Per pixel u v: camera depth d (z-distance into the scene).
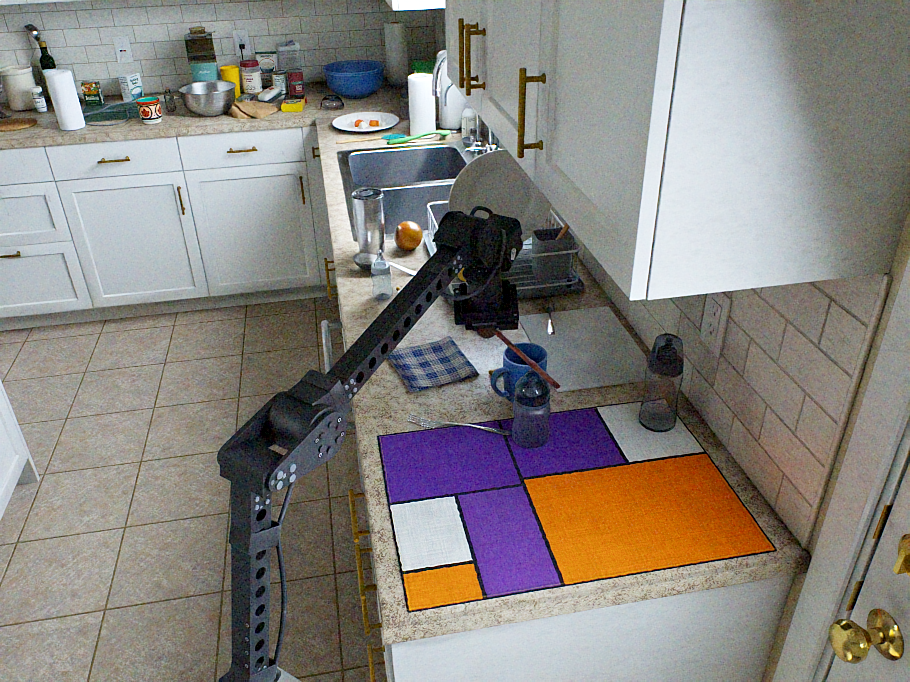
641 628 1.178
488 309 1.232
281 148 3.283
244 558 0.882
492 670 1.164
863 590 1.027
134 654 2.065
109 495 2.601
